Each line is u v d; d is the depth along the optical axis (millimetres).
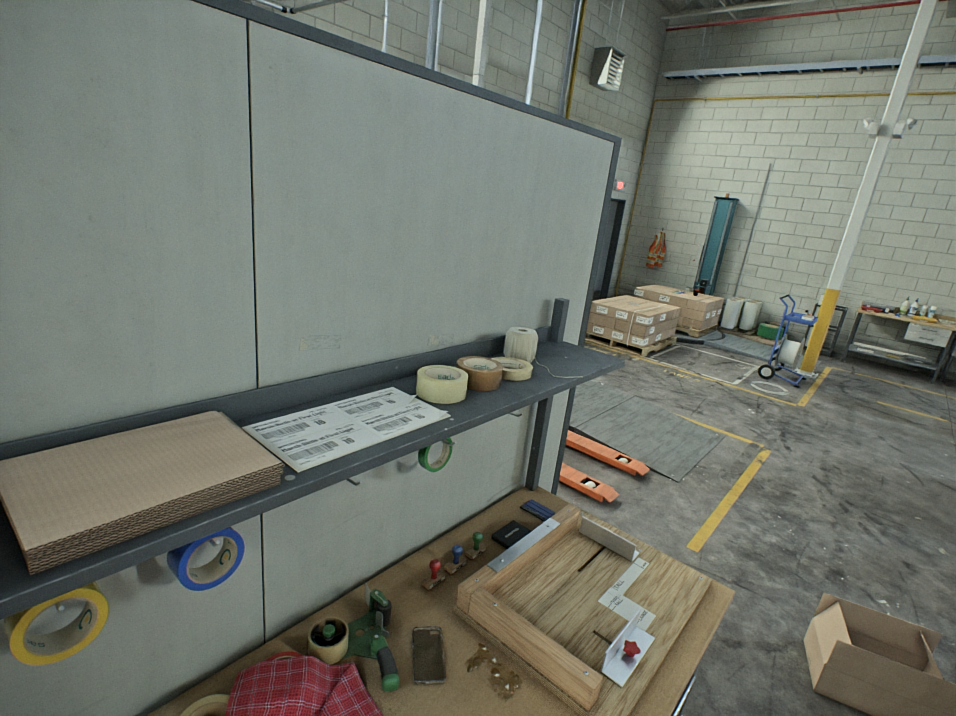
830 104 8071
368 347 1114
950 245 7434
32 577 522
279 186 862
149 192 723
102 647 859
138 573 870
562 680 1052
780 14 8300
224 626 1037
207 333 842
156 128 708
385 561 1377
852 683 2105
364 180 985
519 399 1133
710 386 6057
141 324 764
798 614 2614
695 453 4253
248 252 855
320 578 1207
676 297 8242
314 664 1023
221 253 822
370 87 938
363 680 1048
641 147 10027
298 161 875
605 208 1736
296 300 948
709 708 2054
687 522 3293
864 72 7739
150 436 733
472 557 1421
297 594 1165
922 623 2653
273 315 922
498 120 1218
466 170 1186
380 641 1092
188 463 680
